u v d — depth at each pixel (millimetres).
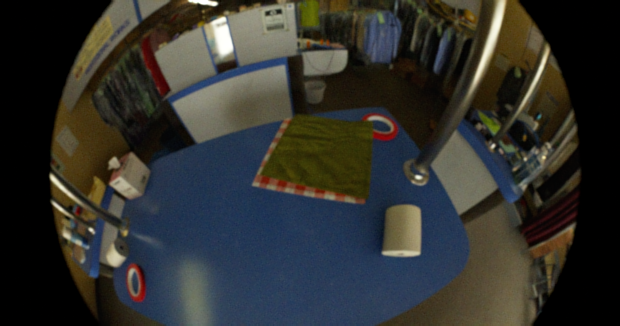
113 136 1380
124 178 248
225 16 796
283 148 404
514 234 778
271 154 394
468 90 141
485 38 67
